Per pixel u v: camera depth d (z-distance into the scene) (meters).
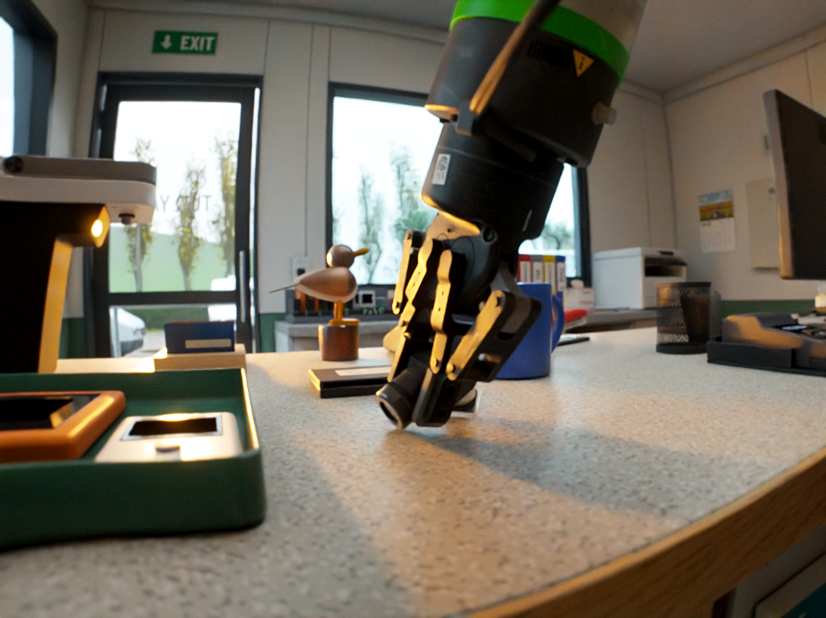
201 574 0.122
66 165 0.387
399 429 0.301
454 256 0.263
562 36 0.205
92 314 1.951
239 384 0.368
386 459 0.242
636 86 3.271
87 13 1.814
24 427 0.191
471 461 0.237
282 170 2.258
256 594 0.115
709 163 3.062
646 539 0.142
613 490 0.188
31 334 0.373
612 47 0.215
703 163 3.111
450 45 0.236
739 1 2.052
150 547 0.133
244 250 2.259
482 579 0.128
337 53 2.356
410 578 0.129
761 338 0.448
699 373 0.452
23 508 0.121
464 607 0.114
